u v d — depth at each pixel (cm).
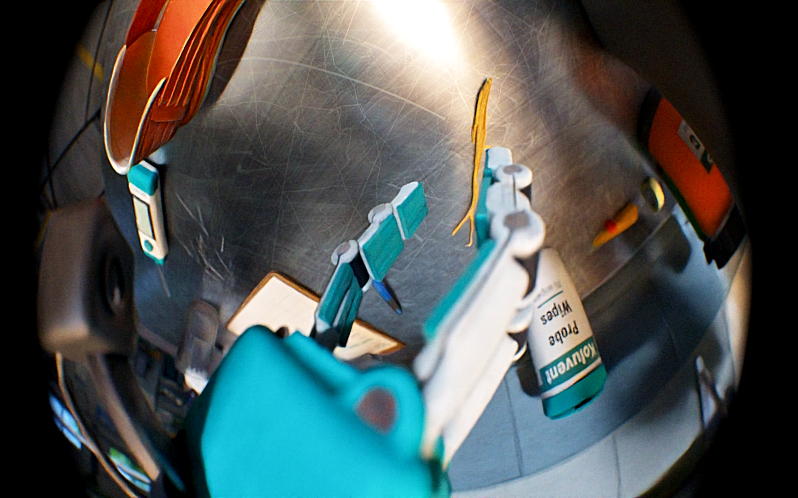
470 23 8.8
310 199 16.7
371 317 32.7
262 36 7.7
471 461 33.5
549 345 21.4
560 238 25.4
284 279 22.9
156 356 267.4
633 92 8.6
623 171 16.5
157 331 32.6
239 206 15.6
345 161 14.9
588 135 13.7
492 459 31.1
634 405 15.1
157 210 11.4
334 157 14.6
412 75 11.2
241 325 29.8
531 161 16.2
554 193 19.1
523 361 35.6
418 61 10.6
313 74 10.3
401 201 11.3
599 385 14.7
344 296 8.5
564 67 9.7
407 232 11.7
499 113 13.2
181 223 14.8
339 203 17.5
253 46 7.9
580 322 19.5
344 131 13.3
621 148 14.0
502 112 13.1
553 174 17.3
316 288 25.6
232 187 14.2
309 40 8.8
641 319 19.3
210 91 8.6
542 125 13.6
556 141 14.6
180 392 296.6
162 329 31.7
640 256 22.1
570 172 17.1
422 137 14.4
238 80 9.0
